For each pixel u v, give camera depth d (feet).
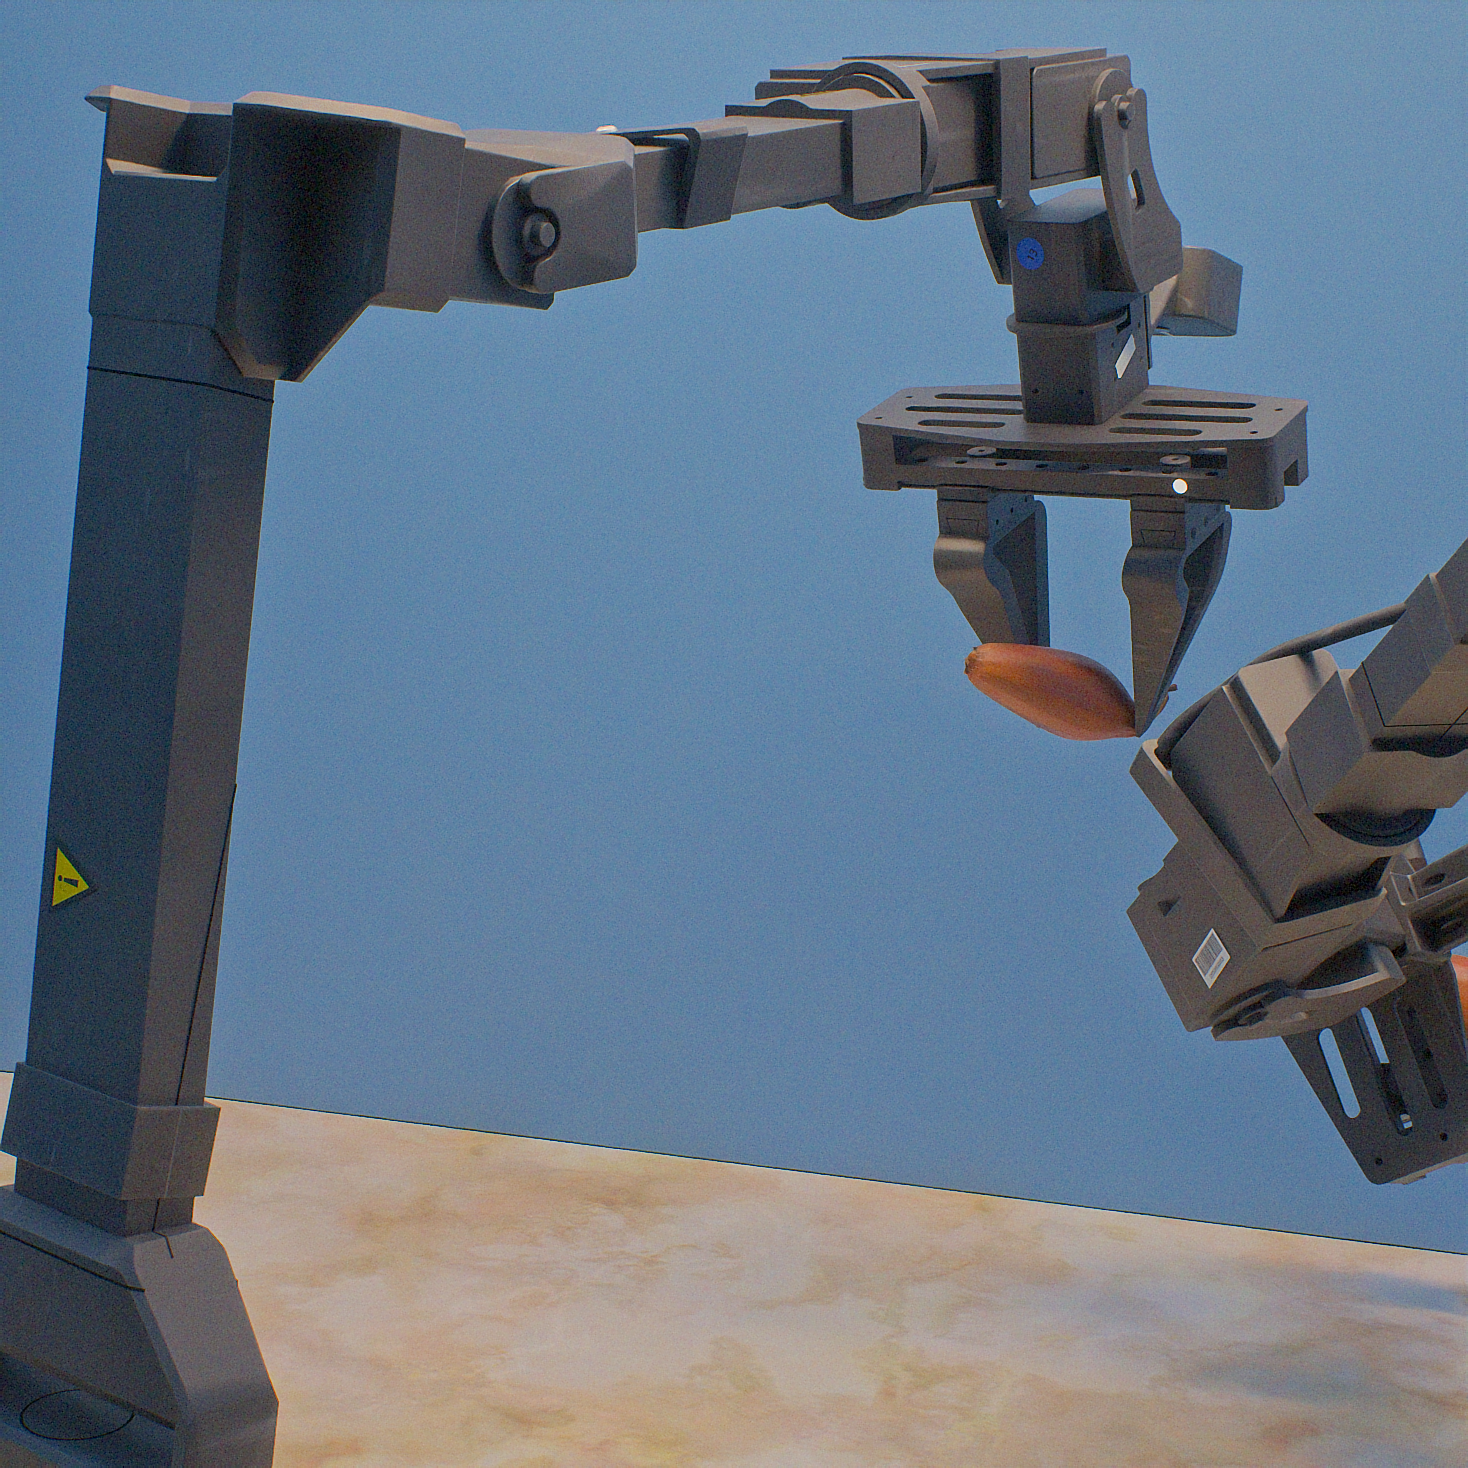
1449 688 2.338
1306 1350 3.421
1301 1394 3.299
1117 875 3.743
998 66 2.682
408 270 1.964
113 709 2.025
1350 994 2.844
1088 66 2.803
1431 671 2.297
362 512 3.870
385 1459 3.029
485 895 3.947
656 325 3.726
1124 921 3.754
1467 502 3.546
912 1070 3.862
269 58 3.767
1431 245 3.492
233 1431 2.014
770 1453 3.086
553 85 3.690
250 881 4.022
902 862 3.804
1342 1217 3.772
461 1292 3.470
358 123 1.934
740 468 3.741
